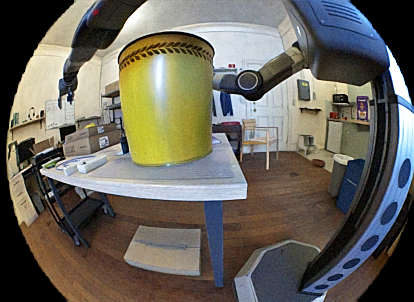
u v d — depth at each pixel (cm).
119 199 128.3
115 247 63.2
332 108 240.7
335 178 96.4
